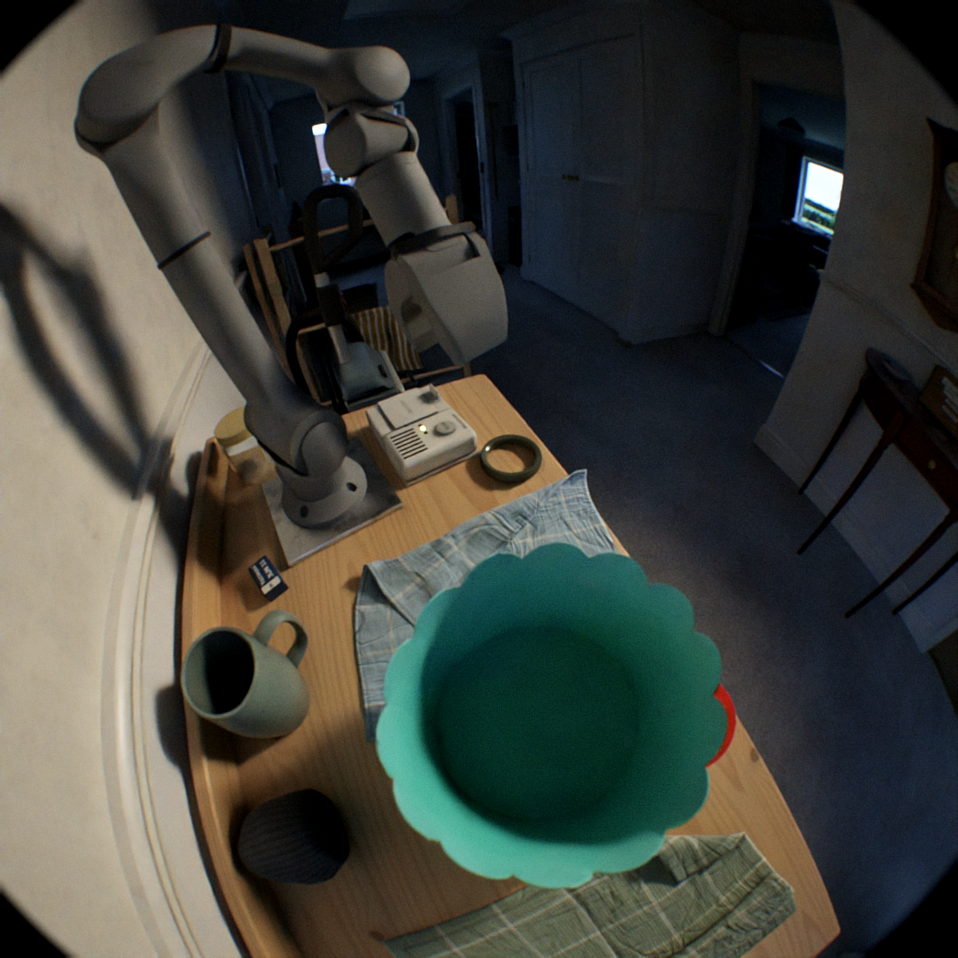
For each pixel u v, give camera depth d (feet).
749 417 5.553
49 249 0.494
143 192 0.447
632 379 6.406
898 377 2.113
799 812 1.707
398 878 0.579
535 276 9.858
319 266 2.272
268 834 0.509
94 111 0.198
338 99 0.689
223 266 0.724
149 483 0.989
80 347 0.726
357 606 1.125
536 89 5.674
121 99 0.227
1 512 0.368
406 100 9.733
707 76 3.129
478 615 0.853
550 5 3.096
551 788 0.726
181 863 0.394
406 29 4.272
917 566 2.433
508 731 0.830
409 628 1.064
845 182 1.853
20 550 0.408
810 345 3.557
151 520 0.946
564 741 0.798
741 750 0.696
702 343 7.376
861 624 2.839
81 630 0.536
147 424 1.128
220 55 0.328
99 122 0.230
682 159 4.516
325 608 1.130
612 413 5.770
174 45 0.214
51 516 0.541
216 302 0.736
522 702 0.874
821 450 3.895
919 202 1.015
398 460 1.400
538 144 6.856
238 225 3.179
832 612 3.077
